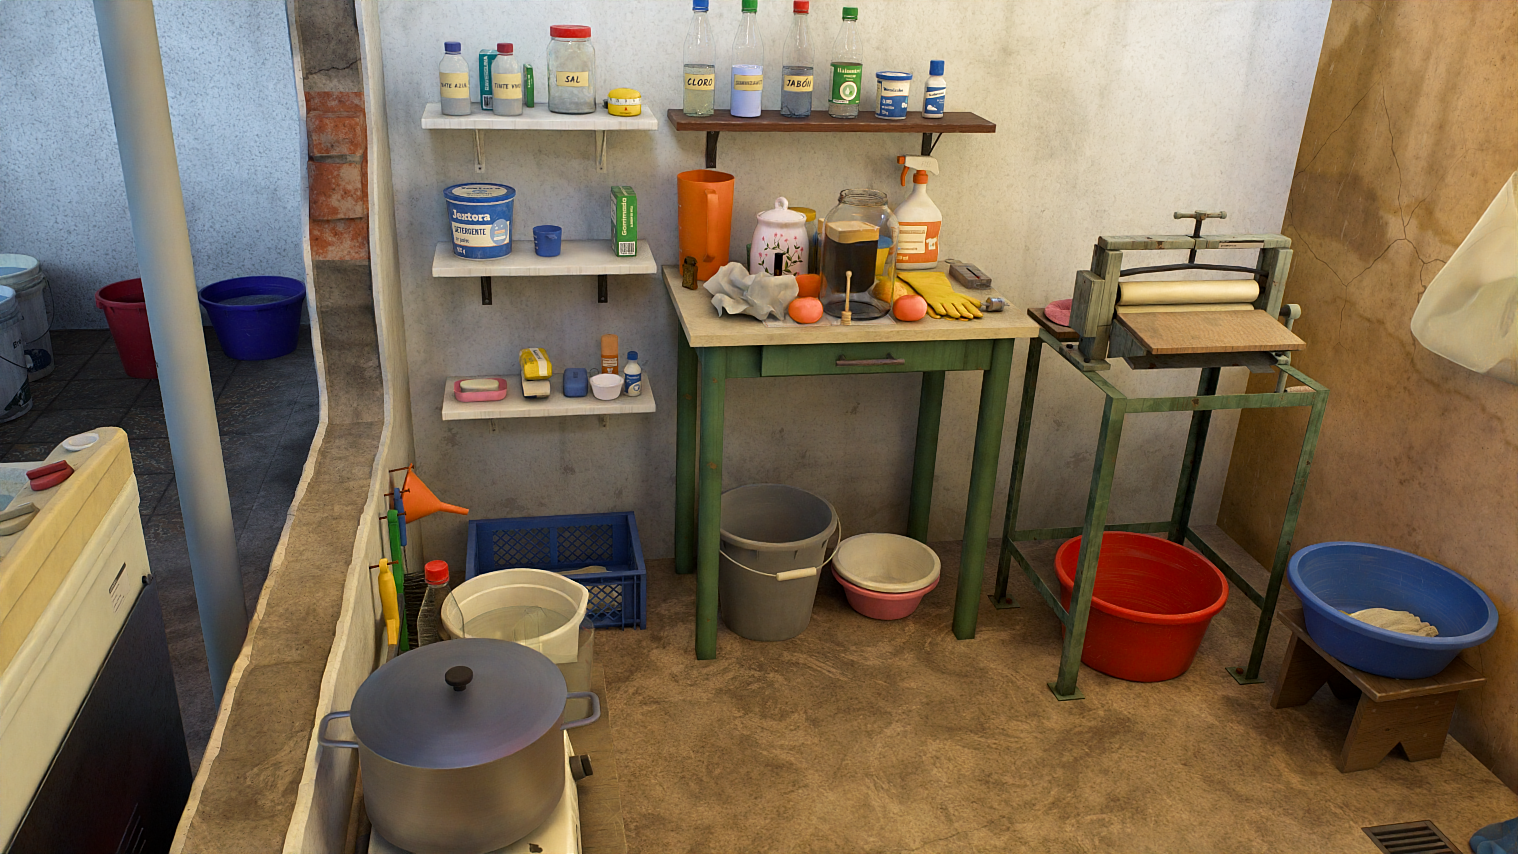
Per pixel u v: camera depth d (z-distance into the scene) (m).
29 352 3.880
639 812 2.196
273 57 4.144
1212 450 3.231
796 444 2.981
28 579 1.340
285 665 1.623
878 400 2.975
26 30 3.968
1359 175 2.711
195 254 4.358
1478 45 2.362
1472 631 2.319
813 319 2.362
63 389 3.871
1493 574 2.376
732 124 2.469
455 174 2.560
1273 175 2.933
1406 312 2.583
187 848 1.312
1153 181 2.878
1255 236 2.433
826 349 2.380
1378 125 2.645
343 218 2.253
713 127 2.464
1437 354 2.500
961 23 2.636
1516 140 2.281
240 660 1.626
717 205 2.495
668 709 2.477
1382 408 2.667
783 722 2.454
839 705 2.513
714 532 2.517
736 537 2.587
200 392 1.924
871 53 2.625
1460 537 2.457
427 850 1.406
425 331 2.685
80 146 4.141
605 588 2.836
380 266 2.276
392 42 2.431
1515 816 2.284
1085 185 2.848
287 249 4.413
